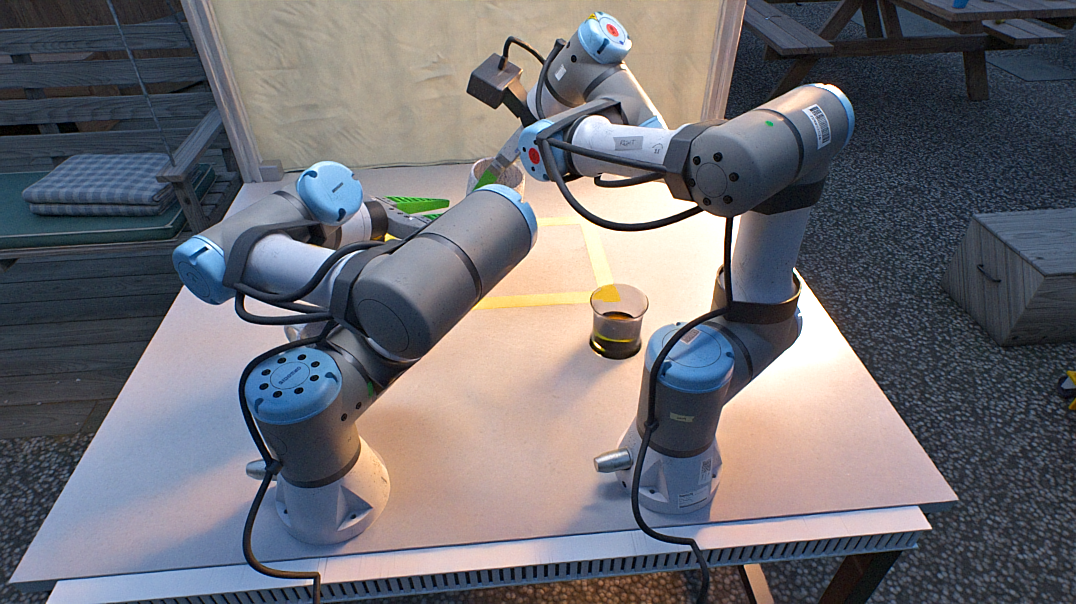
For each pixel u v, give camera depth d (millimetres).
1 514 1650
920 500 716
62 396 1979
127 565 668
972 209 2804
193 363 911
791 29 3528
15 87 2000
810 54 3499
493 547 681
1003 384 1964
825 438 788
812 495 723
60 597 645
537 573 682
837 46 3483
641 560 682
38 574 661
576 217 1218
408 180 1350
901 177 3051
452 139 1379
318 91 1280
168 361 915
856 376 872
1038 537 1557
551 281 1056
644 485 709
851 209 2819
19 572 663
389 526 700
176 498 732
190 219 1803
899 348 2099
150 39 1968
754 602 1234
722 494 726
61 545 687
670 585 1474
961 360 2050
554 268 1085
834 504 714
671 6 1236
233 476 755
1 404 1956
